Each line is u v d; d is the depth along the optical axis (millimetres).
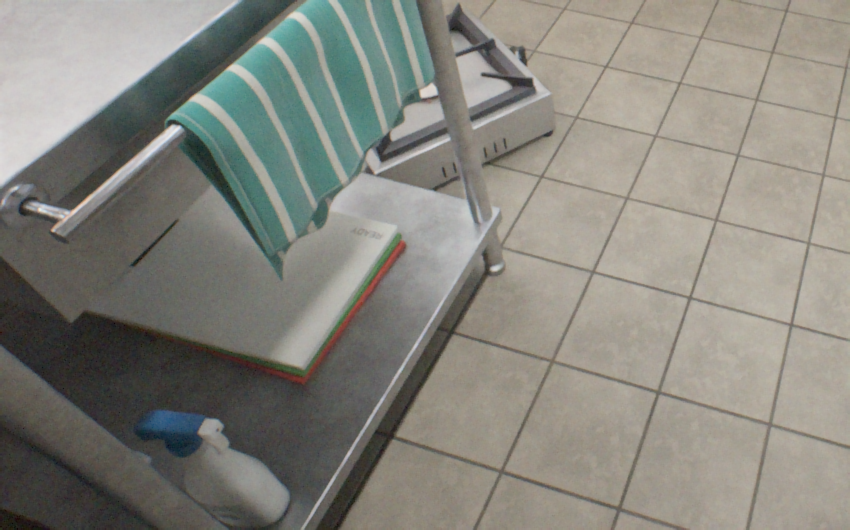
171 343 1131
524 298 1411
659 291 1437
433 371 1298
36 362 1099
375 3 734
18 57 575
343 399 1082
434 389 1275
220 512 915
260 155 615
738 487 1184
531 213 1558
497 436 1223
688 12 2098
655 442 1229
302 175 686
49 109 537
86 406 1057
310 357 1094
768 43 2014
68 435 605
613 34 2008
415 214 1330
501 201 1577
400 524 1121
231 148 587
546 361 1322
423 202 1350
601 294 1426
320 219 756
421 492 1155
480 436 1221
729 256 1505
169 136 546
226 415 1057
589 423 1246
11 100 542
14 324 1140
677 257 1496
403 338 1156
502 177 1625
